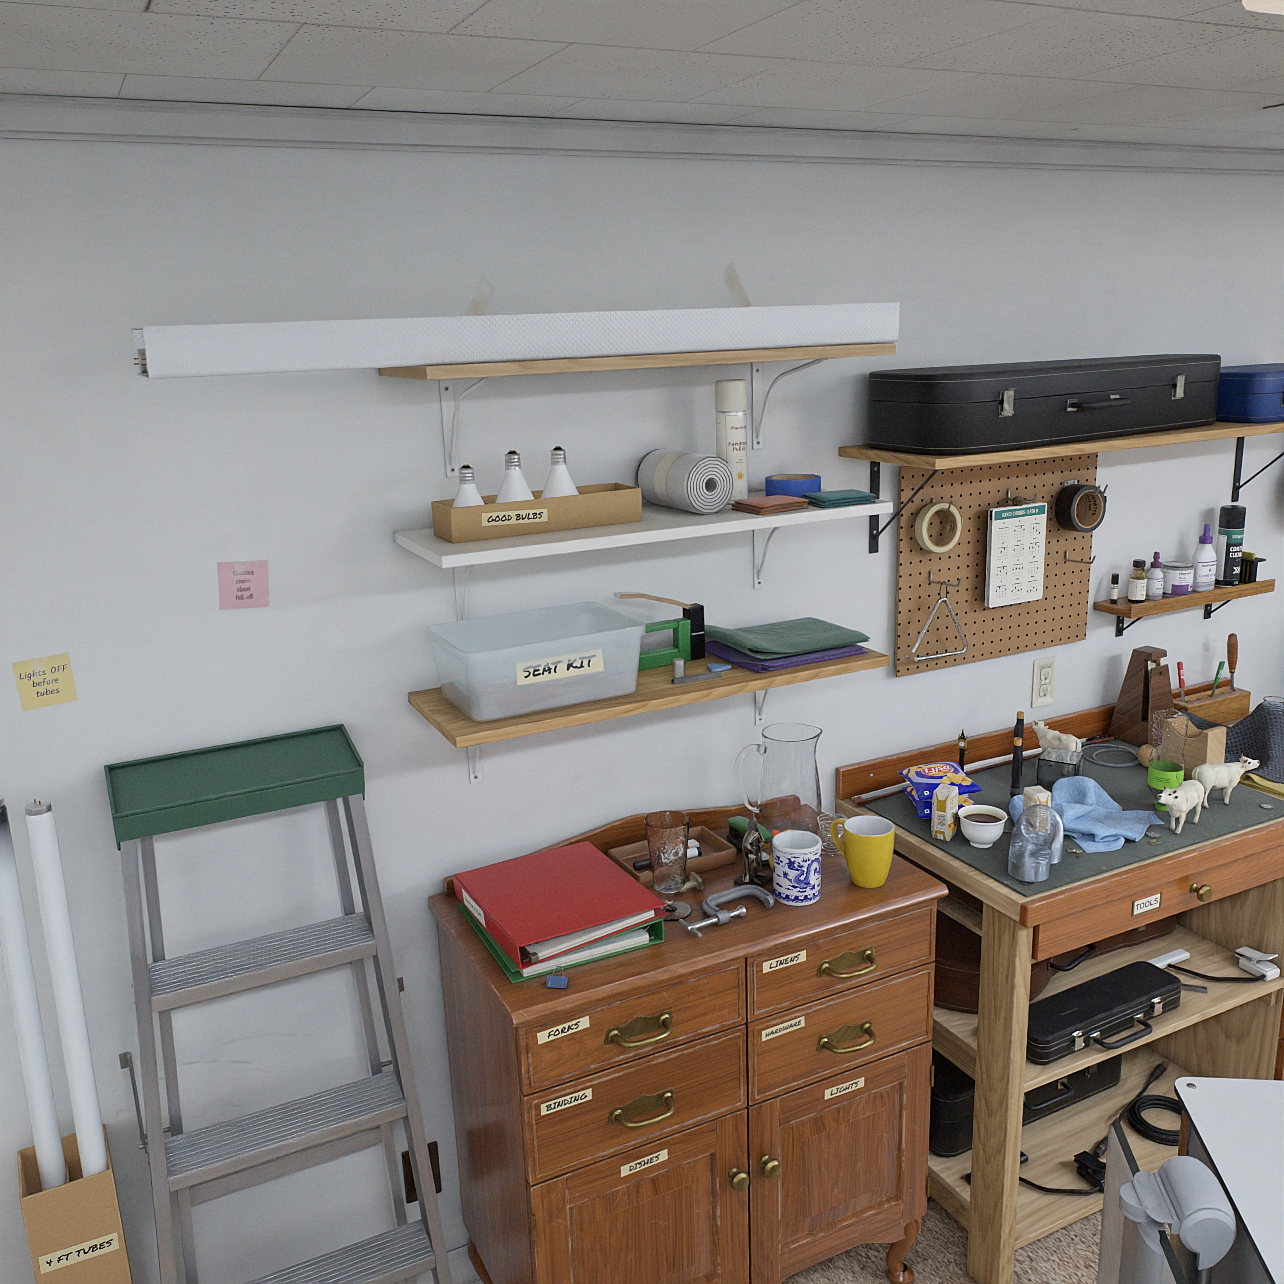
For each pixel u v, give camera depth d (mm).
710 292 2118
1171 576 2718
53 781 1805
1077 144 2369
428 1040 2195
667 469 2024
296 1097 2100
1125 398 2237
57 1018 1765
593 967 1859
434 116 1805
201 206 1723
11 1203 1916
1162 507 2757
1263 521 2927
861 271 2250
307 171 1777
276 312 1801
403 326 1655
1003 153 2314
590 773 2225
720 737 2340
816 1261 2160
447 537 1835
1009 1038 2126
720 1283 2063
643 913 1913
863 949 2040
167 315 1735
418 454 1946
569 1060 1816
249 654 1895
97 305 1692
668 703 1949
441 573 2008
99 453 1734
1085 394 2217
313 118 1737
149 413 1753
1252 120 2184
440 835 2114
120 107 1624
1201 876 2249
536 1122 1814
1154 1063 2781
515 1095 1829
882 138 2170
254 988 1952
